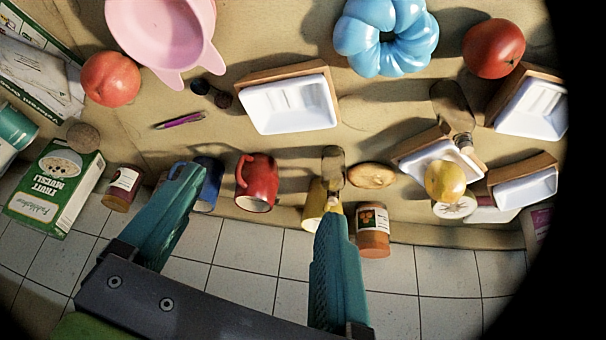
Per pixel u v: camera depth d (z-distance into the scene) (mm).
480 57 243
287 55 350
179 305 79
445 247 586
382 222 543
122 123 542
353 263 124
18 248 633
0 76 504
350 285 112
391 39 306
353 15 265
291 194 625
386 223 547
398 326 492
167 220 119
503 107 295
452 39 288
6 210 519
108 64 359
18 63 453
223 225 664
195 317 77
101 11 351
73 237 655
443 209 476
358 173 492
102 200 609
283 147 498
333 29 312
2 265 598
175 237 139
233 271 591
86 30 380
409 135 413
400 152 404
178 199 133
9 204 527
